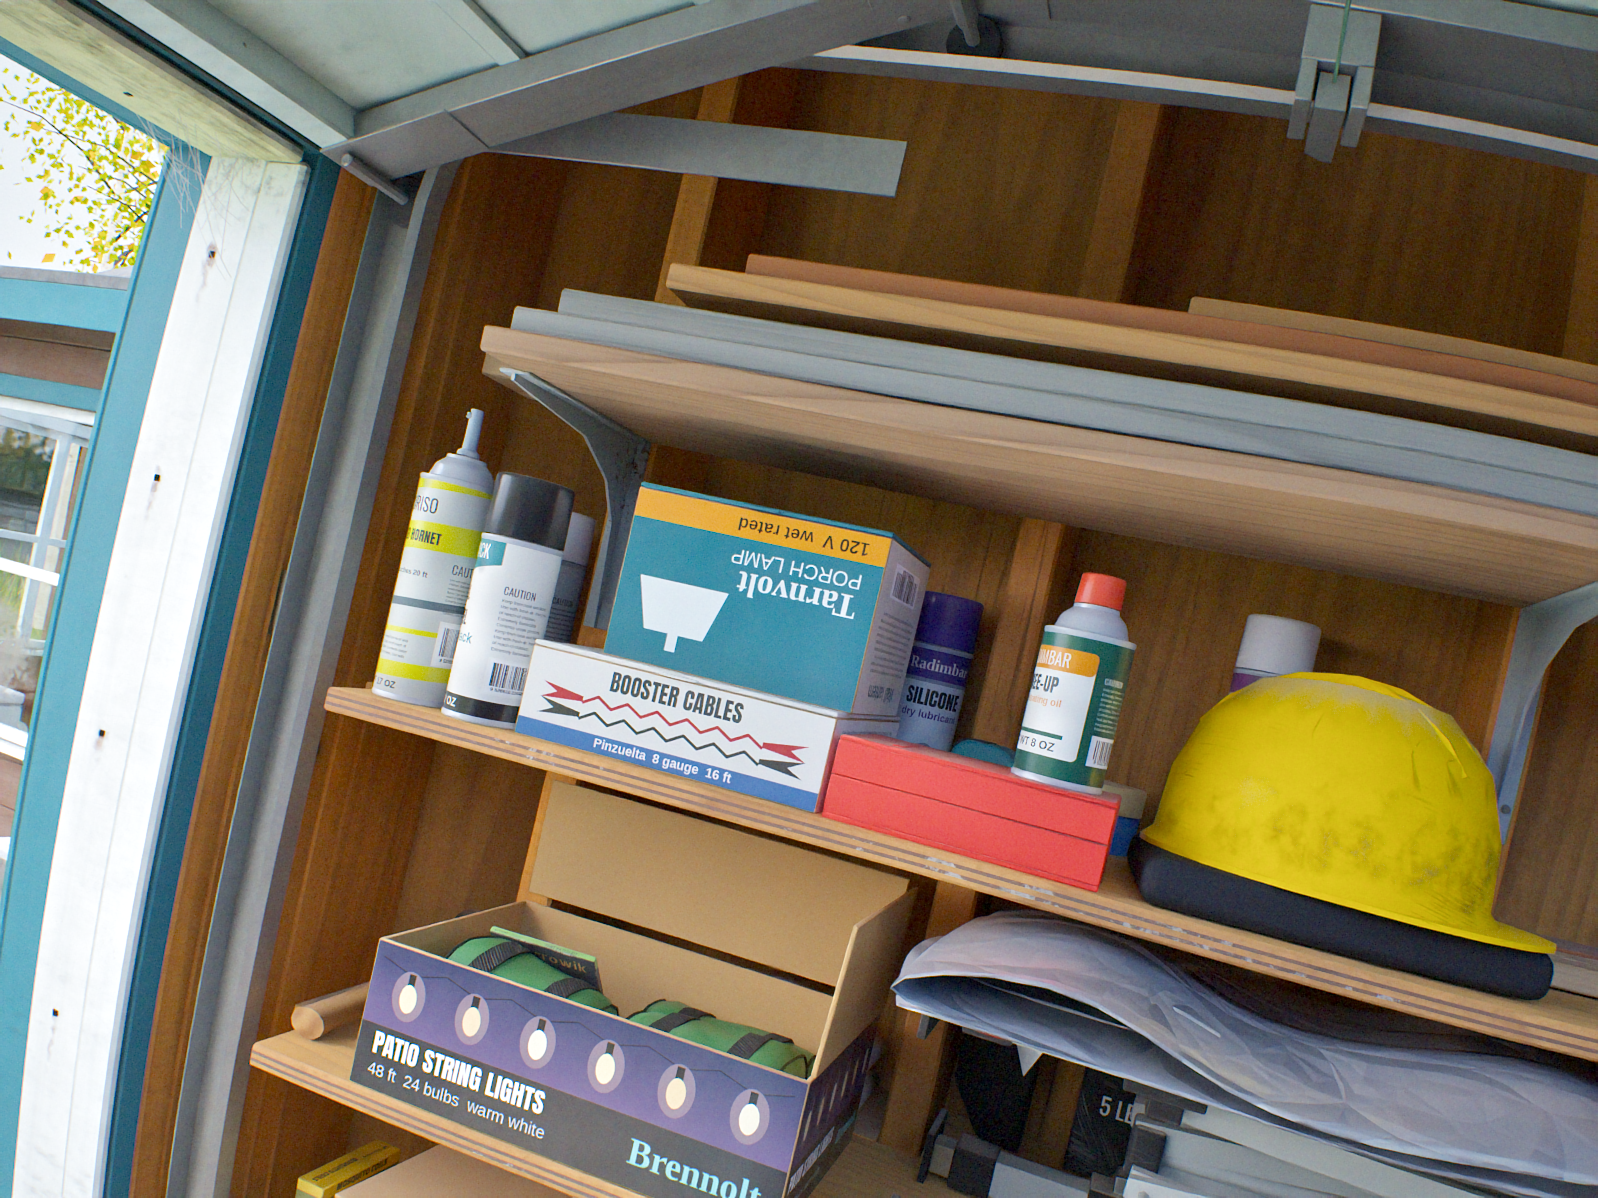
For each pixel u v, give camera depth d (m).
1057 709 0.842
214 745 1.057
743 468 1.303
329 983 1.295
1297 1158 0.796
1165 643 1.175
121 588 1.033
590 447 1.096
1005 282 1.235
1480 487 0.721
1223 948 0.781
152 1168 1.080
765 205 1.301
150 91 0.881
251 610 1.064
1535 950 0.752
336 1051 1.005
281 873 1.055
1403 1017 0.967
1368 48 0.756
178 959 1.069
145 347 1.057
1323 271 1.152
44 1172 1.035
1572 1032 0.721
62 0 0.735
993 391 0.804
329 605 1.040
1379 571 0.954
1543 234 1.098
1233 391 0.766
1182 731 1.167
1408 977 0.772
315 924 1.250
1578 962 0.885
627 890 1.142
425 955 0.941
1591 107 0.803
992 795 0.838
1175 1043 0.698
